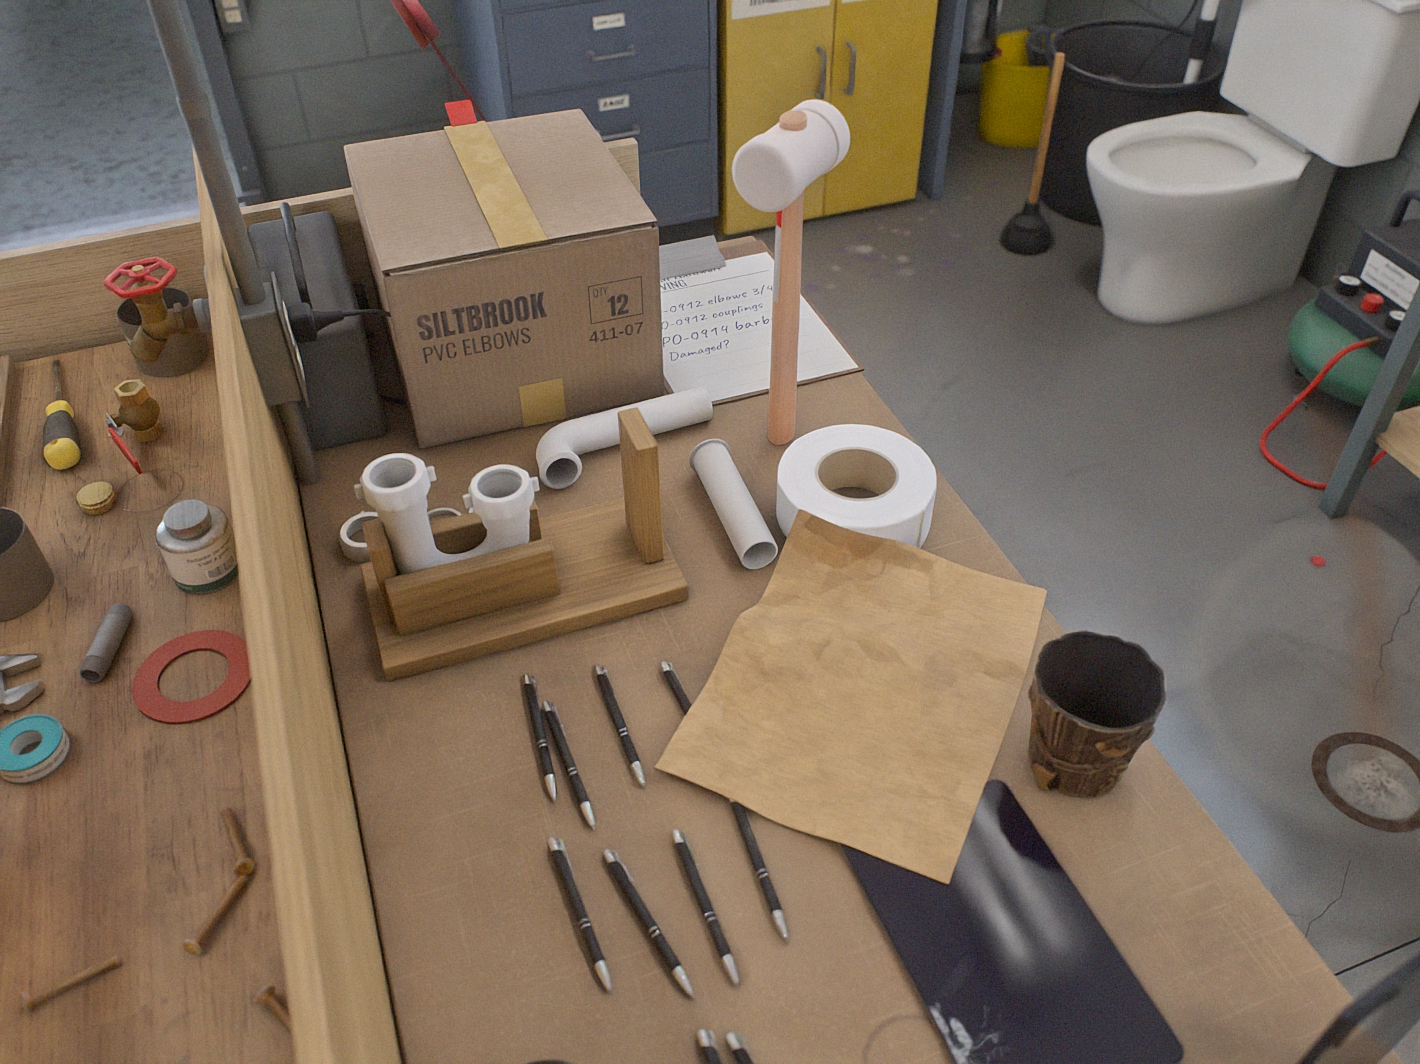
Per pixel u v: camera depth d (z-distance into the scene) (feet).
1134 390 9.022
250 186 10.631
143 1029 2.618
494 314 3.954
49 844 2.965
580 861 3.025
